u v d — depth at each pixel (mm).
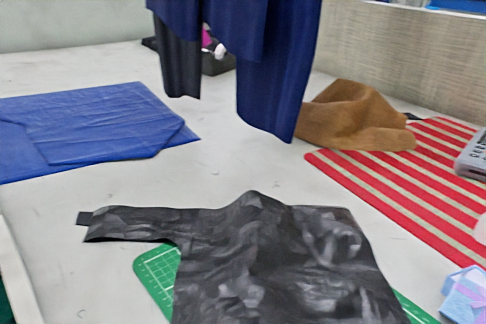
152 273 449
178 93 807
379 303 408
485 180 621
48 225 521
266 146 715
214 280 424
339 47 1006
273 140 736
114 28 1246
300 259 460
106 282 441
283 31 562
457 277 431
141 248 486
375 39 921
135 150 681
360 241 483
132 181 610
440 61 822
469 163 624
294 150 705
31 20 1118
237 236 467
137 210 538
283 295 410
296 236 491
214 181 614
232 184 608
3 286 1368
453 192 602
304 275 441
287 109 572
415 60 861
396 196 589
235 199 575
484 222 498
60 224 523
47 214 540
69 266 461
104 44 1244
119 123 771
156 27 790
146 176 622
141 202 565
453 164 670
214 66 1012
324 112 721
